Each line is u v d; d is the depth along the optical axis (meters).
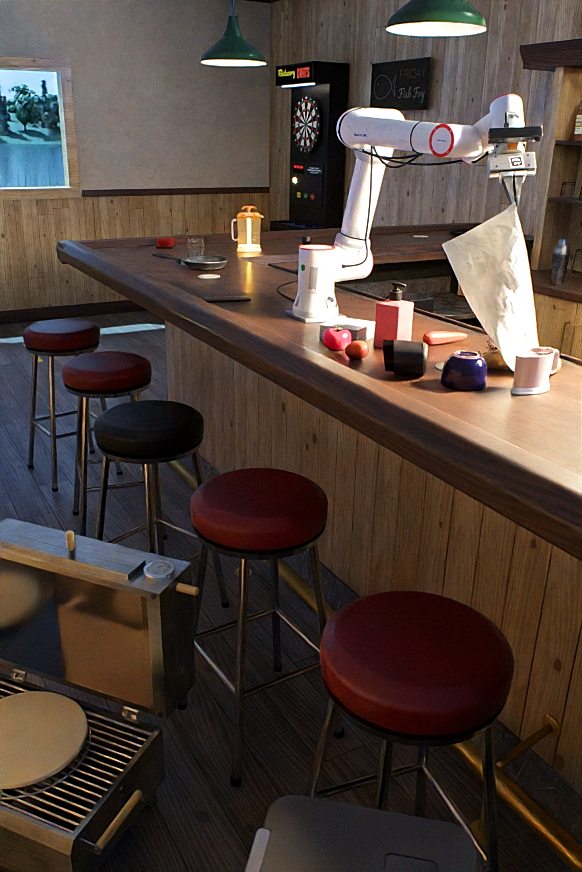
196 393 3.639
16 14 6.047
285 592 2.870
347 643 1.369
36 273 6.808
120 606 1.969
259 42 7.097
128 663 2.021
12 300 6.781
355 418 1.655
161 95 6.822
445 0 2.243
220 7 6.814
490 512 1.947
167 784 2.004
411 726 1.253
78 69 6.411
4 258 6.629
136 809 1.797
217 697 2.324
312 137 6.372
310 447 2.732
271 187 7.596
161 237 4.065
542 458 1.395
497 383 1.823
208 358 3.434
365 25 5.865
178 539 3.231
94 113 6.593
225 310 2.528
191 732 2.184
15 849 1.625
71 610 2.048
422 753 1.715
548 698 1.871
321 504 1.914
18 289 6.775
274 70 7.166
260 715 2.254
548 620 1.827
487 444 1.367
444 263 4.510
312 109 6.300
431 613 1.461
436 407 1.650
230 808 1.936
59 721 1.824
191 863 1.784
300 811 1.051
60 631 2.095
